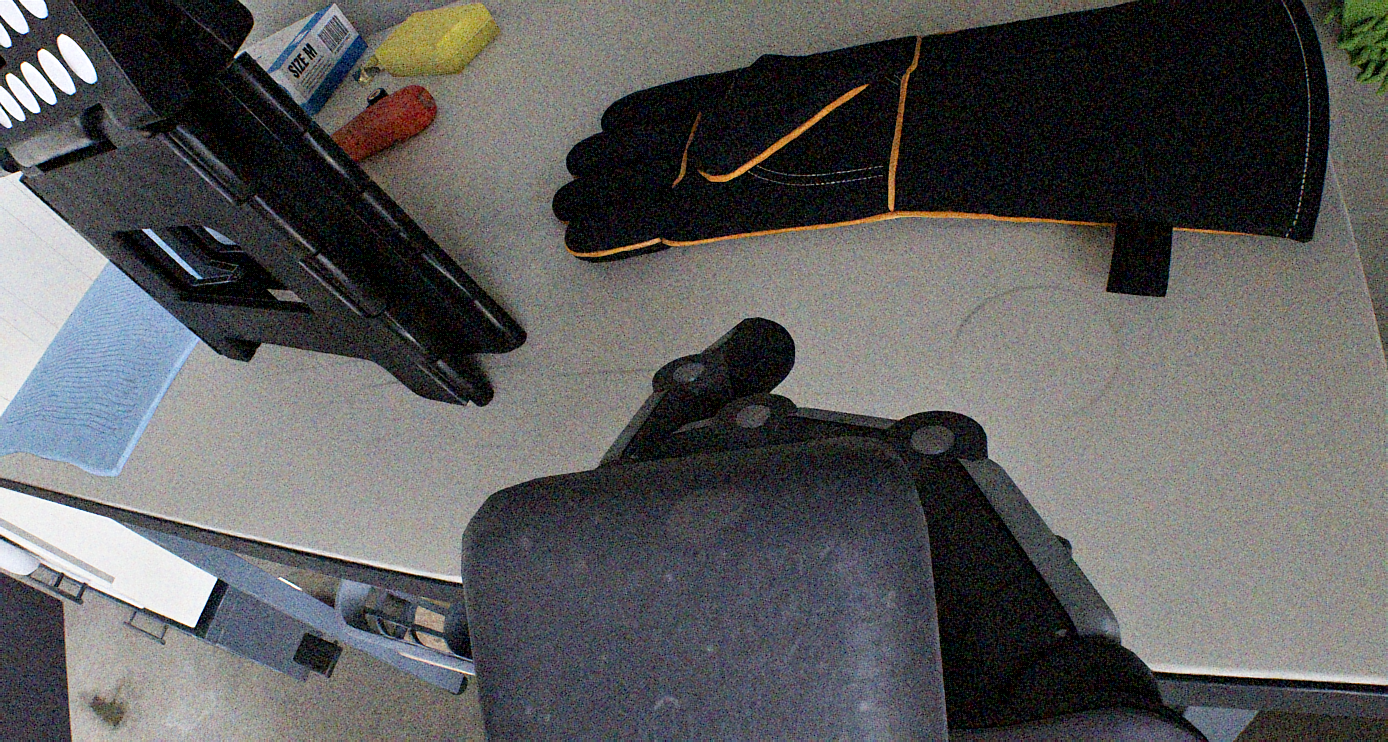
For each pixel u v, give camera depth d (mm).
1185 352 272
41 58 273
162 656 1758
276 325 445
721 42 531
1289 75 281
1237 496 236
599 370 395
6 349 1054
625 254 424
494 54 686
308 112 809
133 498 528
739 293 385
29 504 1080
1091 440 270
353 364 492
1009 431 286
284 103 316
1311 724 807
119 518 564
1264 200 266
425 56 690
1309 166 260
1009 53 366
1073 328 298
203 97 317
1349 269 258
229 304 453
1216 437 250
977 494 114
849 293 356
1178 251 296
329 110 799
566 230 444
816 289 366
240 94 309
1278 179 264
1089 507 257
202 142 290
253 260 507
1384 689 187
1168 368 272
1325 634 201
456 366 394
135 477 543
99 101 276
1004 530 107
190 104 324
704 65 522
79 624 1999
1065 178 315
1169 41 324
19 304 1070
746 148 390
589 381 393
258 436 495
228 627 1374
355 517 409
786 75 404
